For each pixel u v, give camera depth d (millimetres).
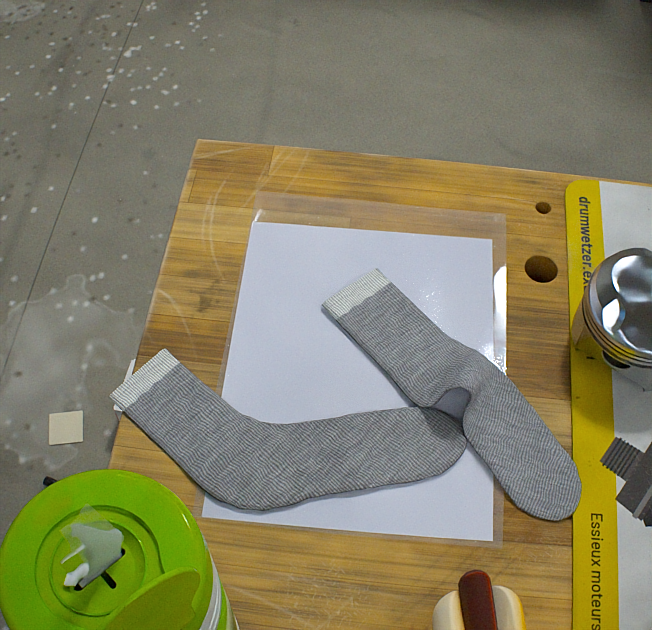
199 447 680
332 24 2168
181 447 681
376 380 719
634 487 666
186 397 705
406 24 2171
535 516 655
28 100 2022
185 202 819
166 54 2106
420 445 682
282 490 661
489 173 841
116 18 2183
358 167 843
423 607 619
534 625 611
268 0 2220
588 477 671
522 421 695
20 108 2008
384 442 683
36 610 414
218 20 2175
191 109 2002
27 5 2220
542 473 672
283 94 2029
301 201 820
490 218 811
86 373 1629
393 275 775
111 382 1619
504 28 2170
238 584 627
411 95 2031
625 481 669
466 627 575
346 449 678
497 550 642
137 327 1684
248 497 658
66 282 1740
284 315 752
